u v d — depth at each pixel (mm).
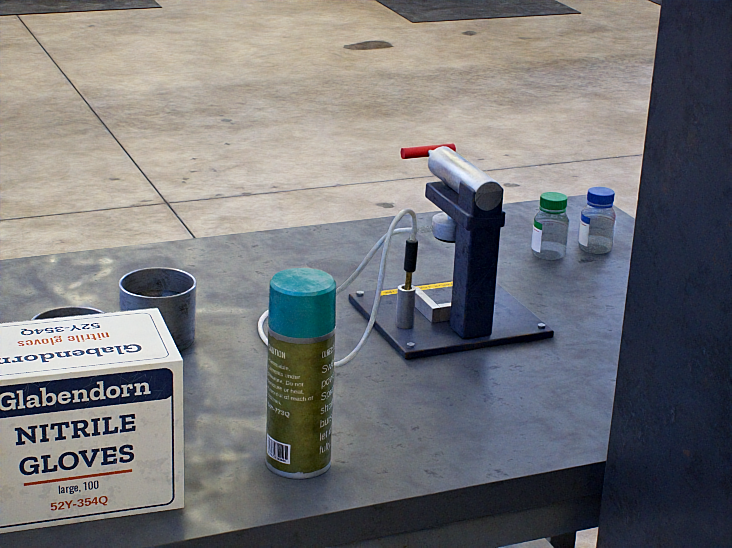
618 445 1463
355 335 1814
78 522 1414
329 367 1472
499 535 1610
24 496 1384
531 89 6173
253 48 6599
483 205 1729
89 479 1399
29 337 1412
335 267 2006
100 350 1393
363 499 1471
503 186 5064
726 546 1311
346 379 1707
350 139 5468
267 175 5071
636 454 1433
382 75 6279
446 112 5826
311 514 1443
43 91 5870
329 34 6883
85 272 1957
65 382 1352
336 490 1485
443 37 6916
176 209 4742
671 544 1394
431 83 6196
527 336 1814
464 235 1754
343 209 4801
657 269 1362
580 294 1956
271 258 2026
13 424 1352
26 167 5049
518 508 1538
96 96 5837
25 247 4406
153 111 5687
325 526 1451
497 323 1839
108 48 6502
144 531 1404
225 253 2036
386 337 1803
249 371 1715
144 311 1475
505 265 2036
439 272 2005
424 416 1633
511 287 1968
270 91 5995
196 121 5593
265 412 1627
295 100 5894
